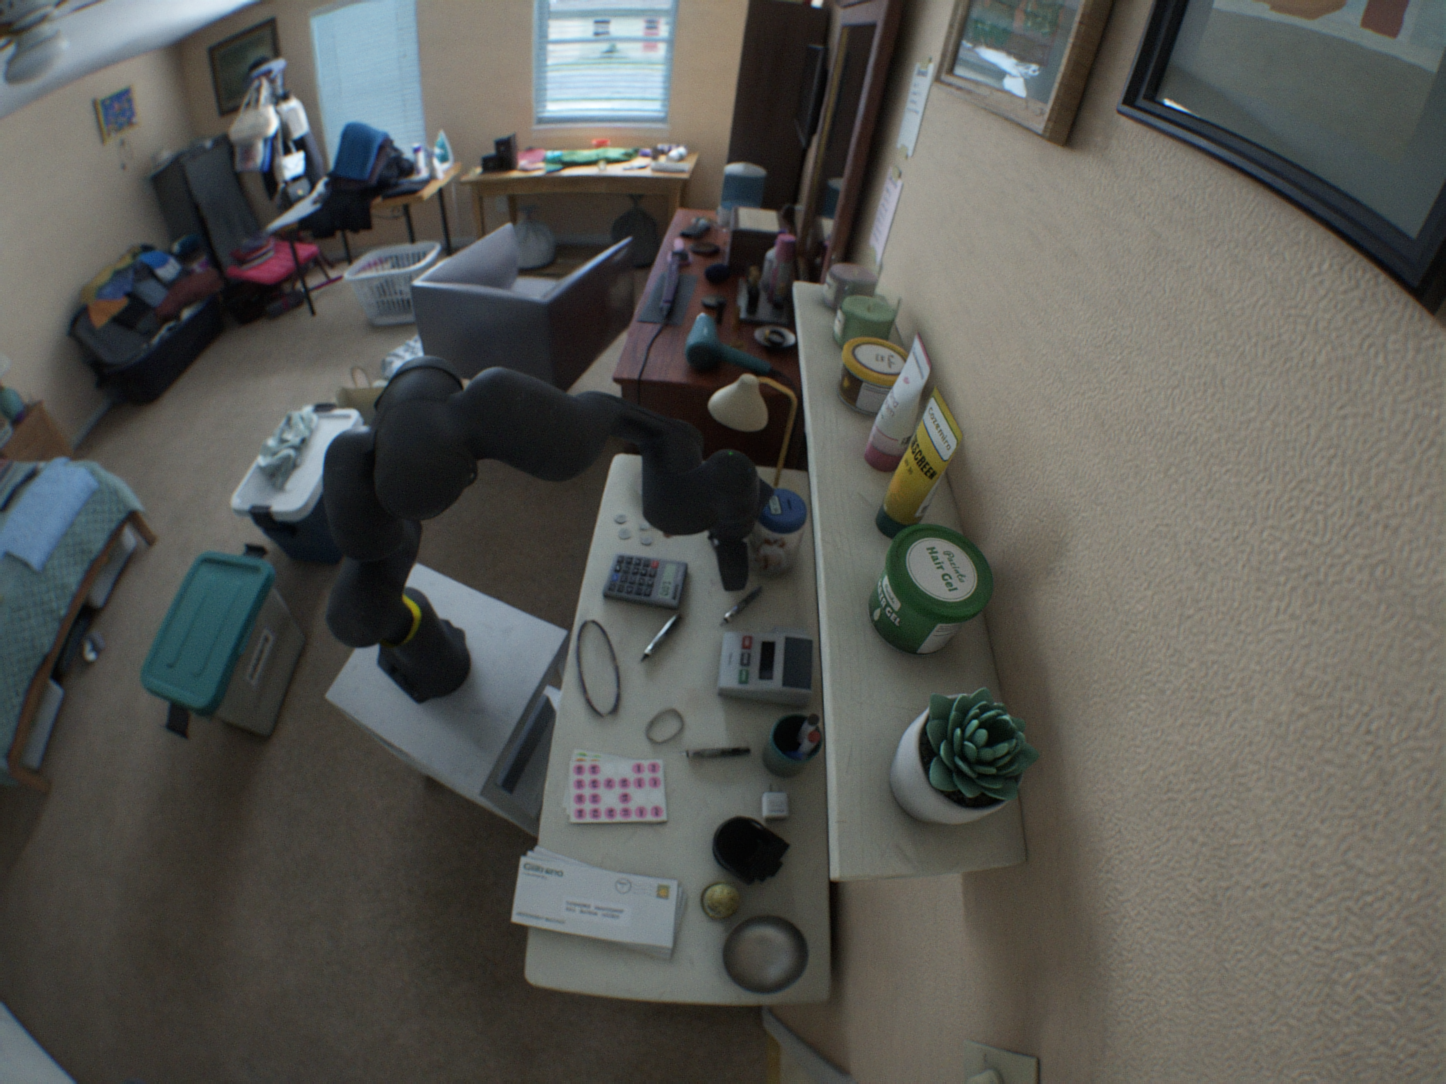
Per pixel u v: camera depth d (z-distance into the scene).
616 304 2.170
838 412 0.609
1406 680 0.103
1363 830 0.107
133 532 1.655
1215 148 0.160
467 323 1.810
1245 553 0.198
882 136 0.838
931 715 0.328
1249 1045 0.114
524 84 2.573
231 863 1.068
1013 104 0.357
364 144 2.145
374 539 0.624
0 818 0.644
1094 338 0.322
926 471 0.435
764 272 1.532
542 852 0.732
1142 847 0.235
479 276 1.954
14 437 1.164
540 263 3.233
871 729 0.393
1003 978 0.324
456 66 2.371
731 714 0.916
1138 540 0.281
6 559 0.838
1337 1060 0.068
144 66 1.170
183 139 1.955
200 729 1.282
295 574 1.727
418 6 1.938
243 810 1.183
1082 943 0.257
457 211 3.278
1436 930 0.056
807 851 0.791
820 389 0.632
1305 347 0.154
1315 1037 0.084
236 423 2.169
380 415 0.540
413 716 0.952
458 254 1.906
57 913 0.618
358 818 1.287
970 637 0.452
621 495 1.172
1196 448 0.233
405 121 2.645
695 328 1.279
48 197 0.965
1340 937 0.098
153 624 1.440
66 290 1.442
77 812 0.891
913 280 0.695
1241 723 0.188
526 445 0.590
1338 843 0.117
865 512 0.522
